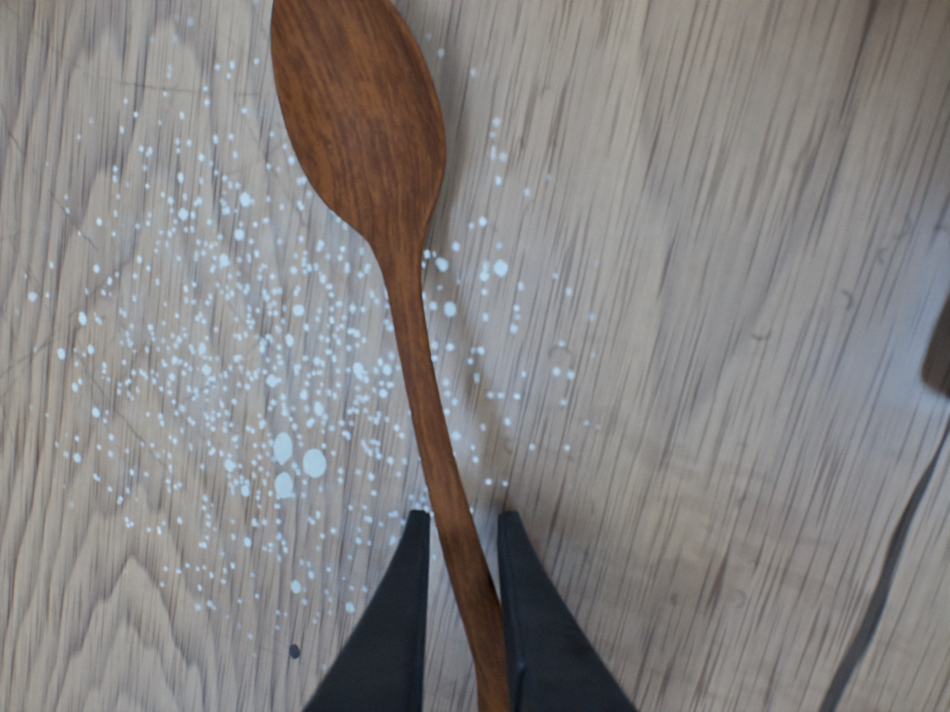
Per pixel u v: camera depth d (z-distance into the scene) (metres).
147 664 0.209
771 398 0.137
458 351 0.159
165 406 0.191
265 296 0.174
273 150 0.167
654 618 0.153
